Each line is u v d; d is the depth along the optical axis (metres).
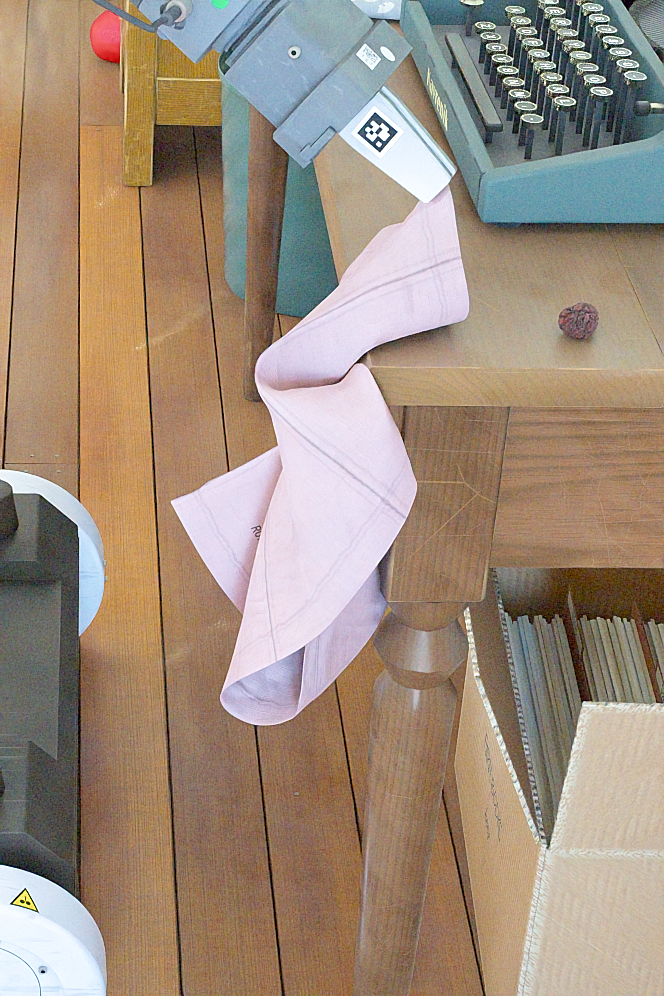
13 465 2.409
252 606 1.256
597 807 1.519
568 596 1.855
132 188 3.016
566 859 1.562
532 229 1.302
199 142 3.159
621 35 1.394
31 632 1.841
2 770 1.660
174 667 2.127
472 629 1.516
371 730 1.368
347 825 1.952
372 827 1.400
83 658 2.129
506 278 1.246
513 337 1.188
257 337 2.508
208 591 2.236
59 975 1.599
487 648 1.585
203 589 2.238
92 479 2.396
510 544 1.276
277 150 2.378
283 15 1.115
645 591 1.927
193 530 1.316
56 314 2.702
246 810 1.960
